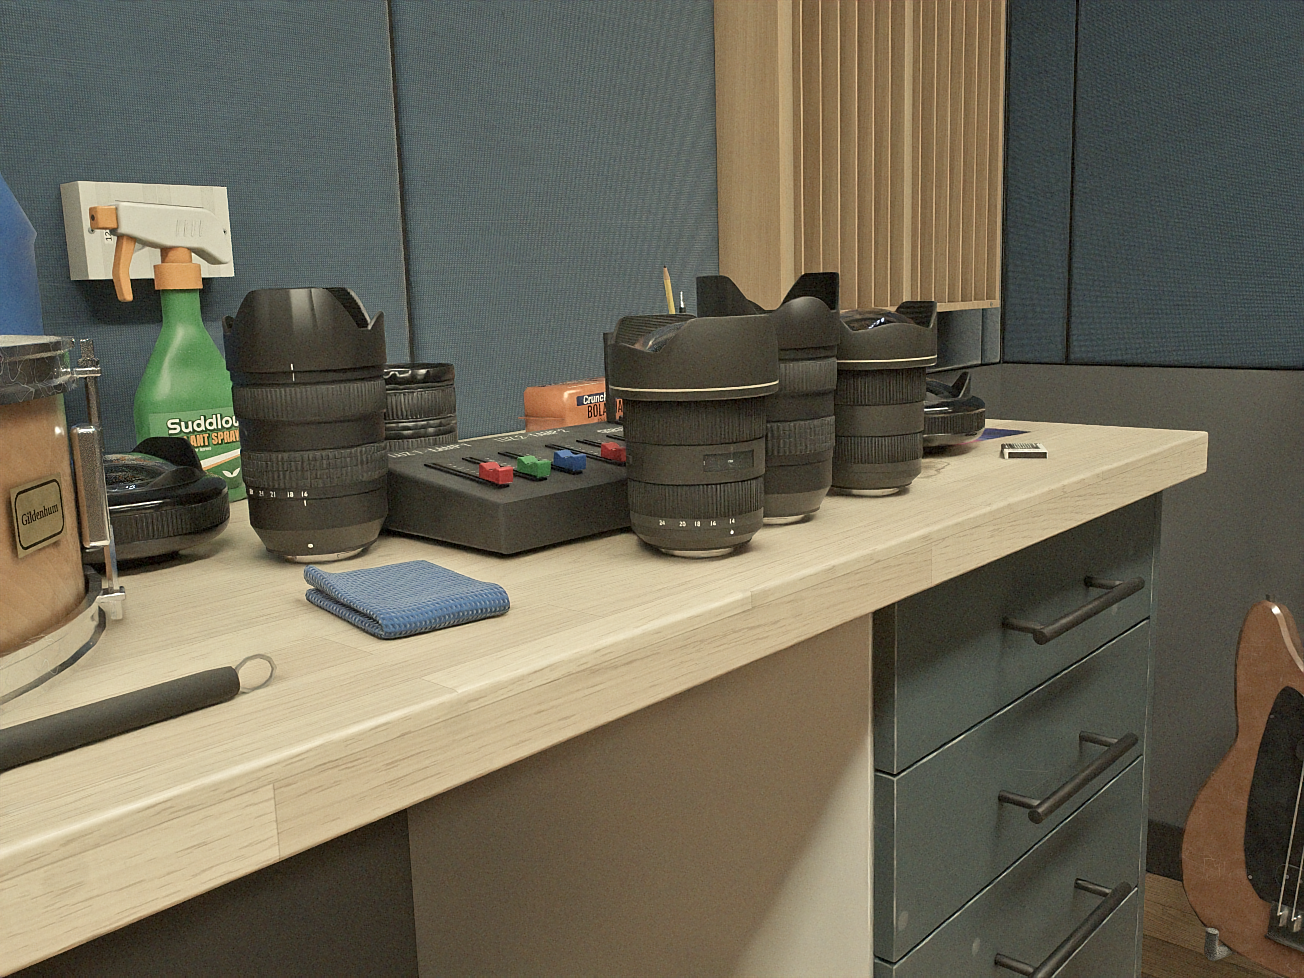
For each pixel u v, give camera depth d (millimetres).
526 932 1127
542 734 503
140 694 436
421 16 1161
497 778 1122
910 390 826
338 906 1186
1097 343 2037
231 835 398
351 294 730
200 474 722
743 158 1482
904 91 1644
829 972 881
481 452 803
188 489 695
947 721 868
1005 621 918
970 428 1016
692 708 936
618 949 1040
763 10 1430
